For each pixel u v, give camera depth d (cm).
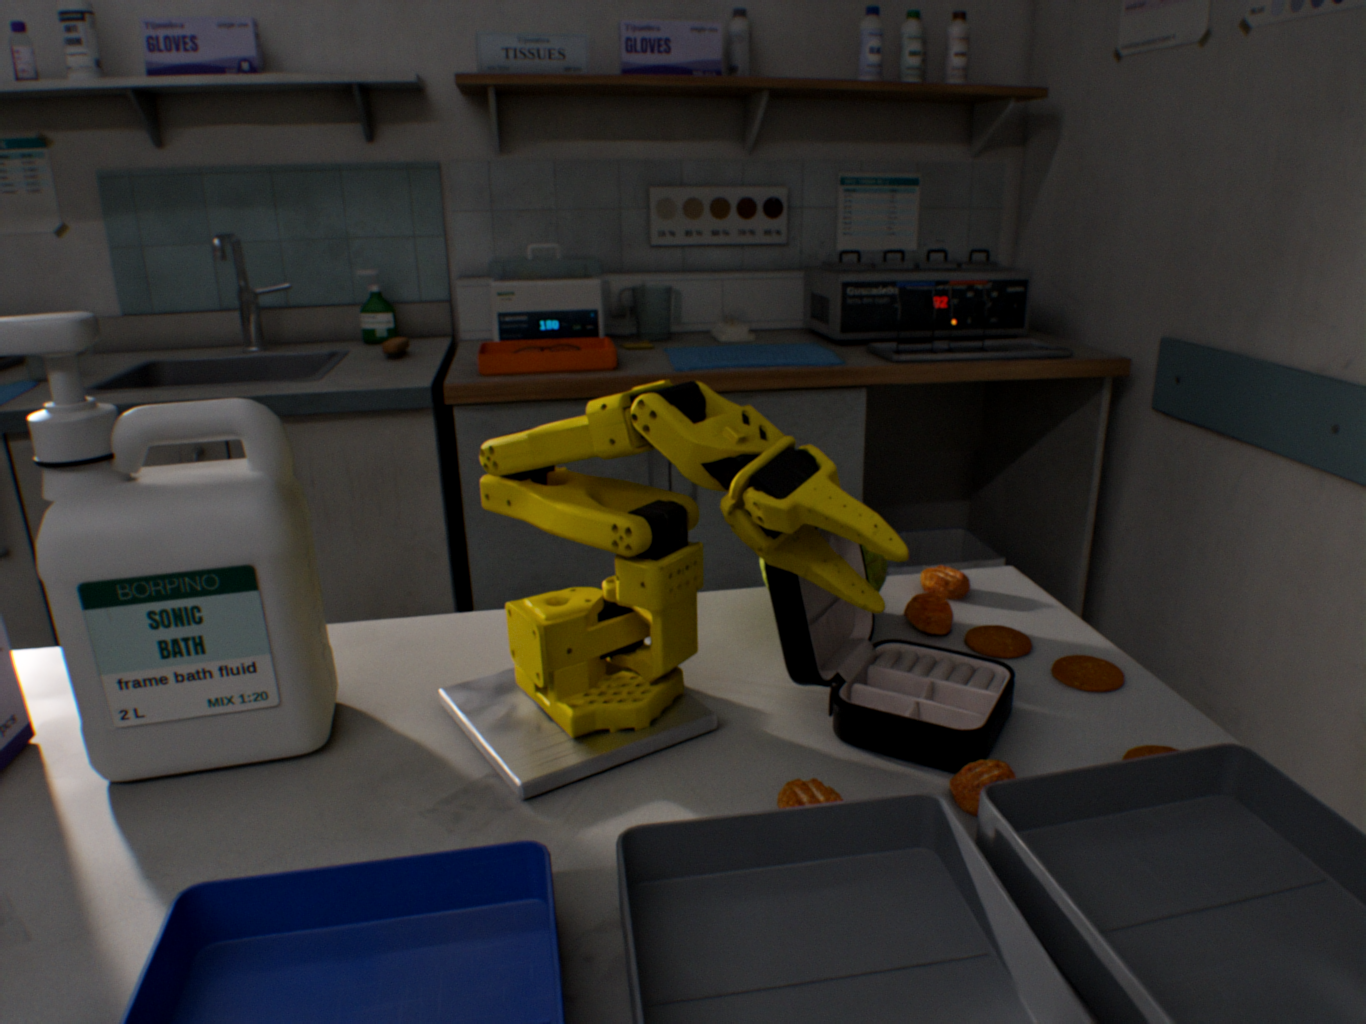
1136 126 196.4
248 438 53.5
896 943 42.9
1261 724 174.7
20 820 51.3
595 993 40.9
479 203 218.6
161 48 185.0
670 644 59.2
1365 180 142.5
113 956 42.1
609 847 50.1
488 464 61.1
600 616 59.9
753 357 192.8
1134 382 205.1
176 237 206.8
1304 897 45.3
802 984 40.6
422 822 52.0
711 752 58.7
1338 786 157.4
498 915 44.4
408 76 192.4
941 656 64.8
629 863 45.7
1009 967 40.8
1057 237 230.2
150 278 208.3
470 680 64.5
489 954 42.1
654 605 57.0
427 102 209.6
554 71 197.2
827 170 233.1
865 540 46.9
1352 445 147.9
